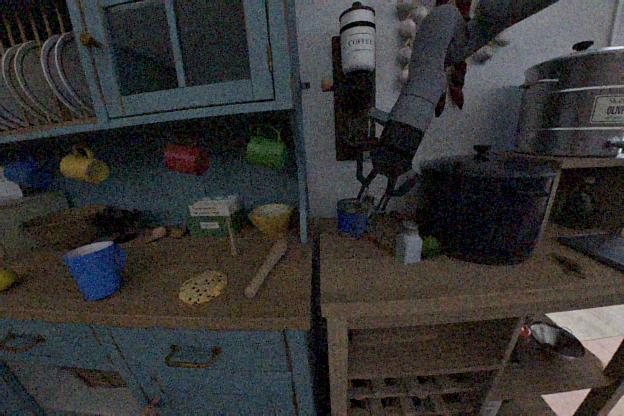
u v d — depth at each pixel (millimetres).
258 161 529
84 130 456
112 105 437
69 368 595
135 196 784
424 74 325
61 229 600
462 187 431
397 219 701
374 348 543
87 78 420
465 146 711
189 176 752
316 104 688
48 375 618
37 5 432
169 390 470
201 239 676
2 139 468
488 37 292
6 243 591
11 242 603
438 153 722
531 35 596
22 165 566
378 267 475
